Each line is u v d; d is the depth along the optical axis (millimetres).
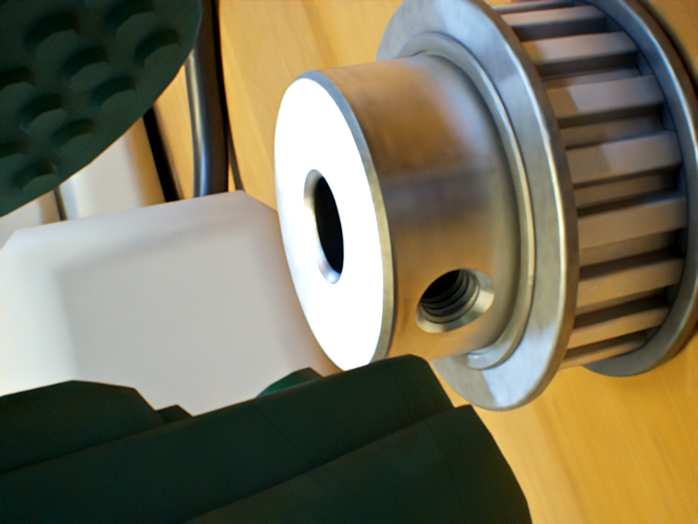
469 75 85
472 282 85
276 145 97
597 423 107
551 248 79
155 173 271
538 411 118
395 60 89
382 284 80
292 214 97
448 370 101
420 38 92
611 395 103
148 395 142
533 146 79
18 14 51
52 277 146
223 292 151
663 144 83
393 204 79
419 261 80
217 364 146
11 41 54
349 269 86
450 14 87
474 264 82
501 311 85
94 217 160
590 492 110
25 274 146
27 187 68
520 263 83
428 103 82
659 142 83
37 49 55
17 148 63
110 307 146
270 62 183
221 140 212
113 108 65
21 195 70
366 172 79
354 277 85
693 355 90
